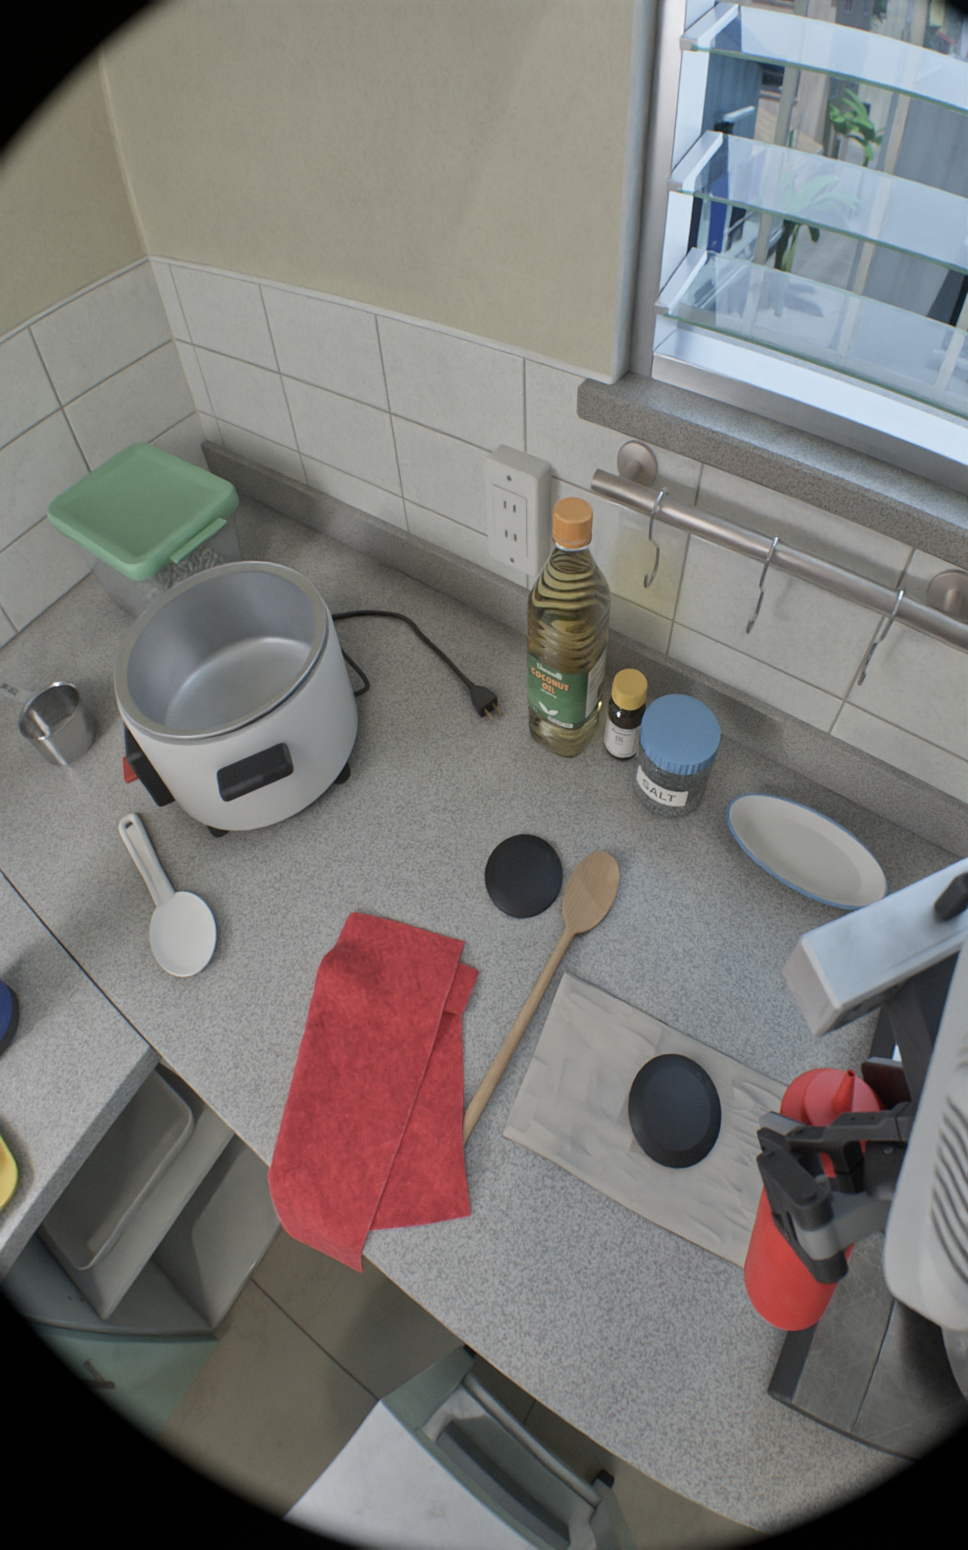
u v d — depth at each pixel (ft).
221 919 2.087
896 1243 0.447
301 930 2.075
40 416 2.577
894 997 0.717
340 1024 1.897
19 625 2.824
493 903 2.139
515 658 2.766
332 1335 3.581
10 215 2.114
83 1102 1.740
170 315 2.907
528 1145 1.730
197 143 2.187
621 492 1.960
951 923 0.713
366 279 2.201
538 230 1.778
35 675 2.687
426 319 2.171
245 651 2.489
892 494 1.652
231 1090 1.790
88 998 1.916
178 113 2.136
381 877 2.186
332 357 2.517
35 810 2.299
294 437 2.967
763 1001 1.965
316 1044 1.847
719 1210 1.634
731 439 1.791
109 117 2.282
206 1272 3.436
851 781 2.318
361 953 2.011
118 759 2.441
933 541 1.635
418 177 1.858
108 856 2.203
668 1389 1.412
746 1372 1.427
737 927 2.100
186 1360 2.971
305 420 2.846
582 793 2.385
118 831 2.261
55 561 2.883
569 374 2.011
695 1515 3.033
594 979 2.001
